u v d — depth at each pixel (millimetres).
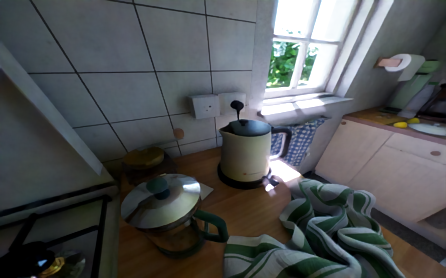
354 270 201
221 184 448
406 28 819
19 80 228
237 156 375
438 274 259
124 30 312
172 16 335
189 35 370
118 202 414
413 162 868
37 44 271
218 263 271
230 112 521
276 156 478
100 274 278
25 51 269
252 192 421
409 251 291
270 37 480
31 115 278
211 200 395
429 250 922
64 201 381
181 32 359
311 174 1549
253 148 356
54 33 273
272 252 259
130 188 430
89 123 378
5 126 270
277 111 651
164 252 264
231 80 495
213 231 322
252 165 387
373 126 956
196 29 370
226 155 399
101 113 378
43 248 286
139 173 361
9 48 259
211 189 425
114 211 396
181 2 329
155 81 393
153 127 462
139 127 442
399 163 922
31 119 281
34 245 302
